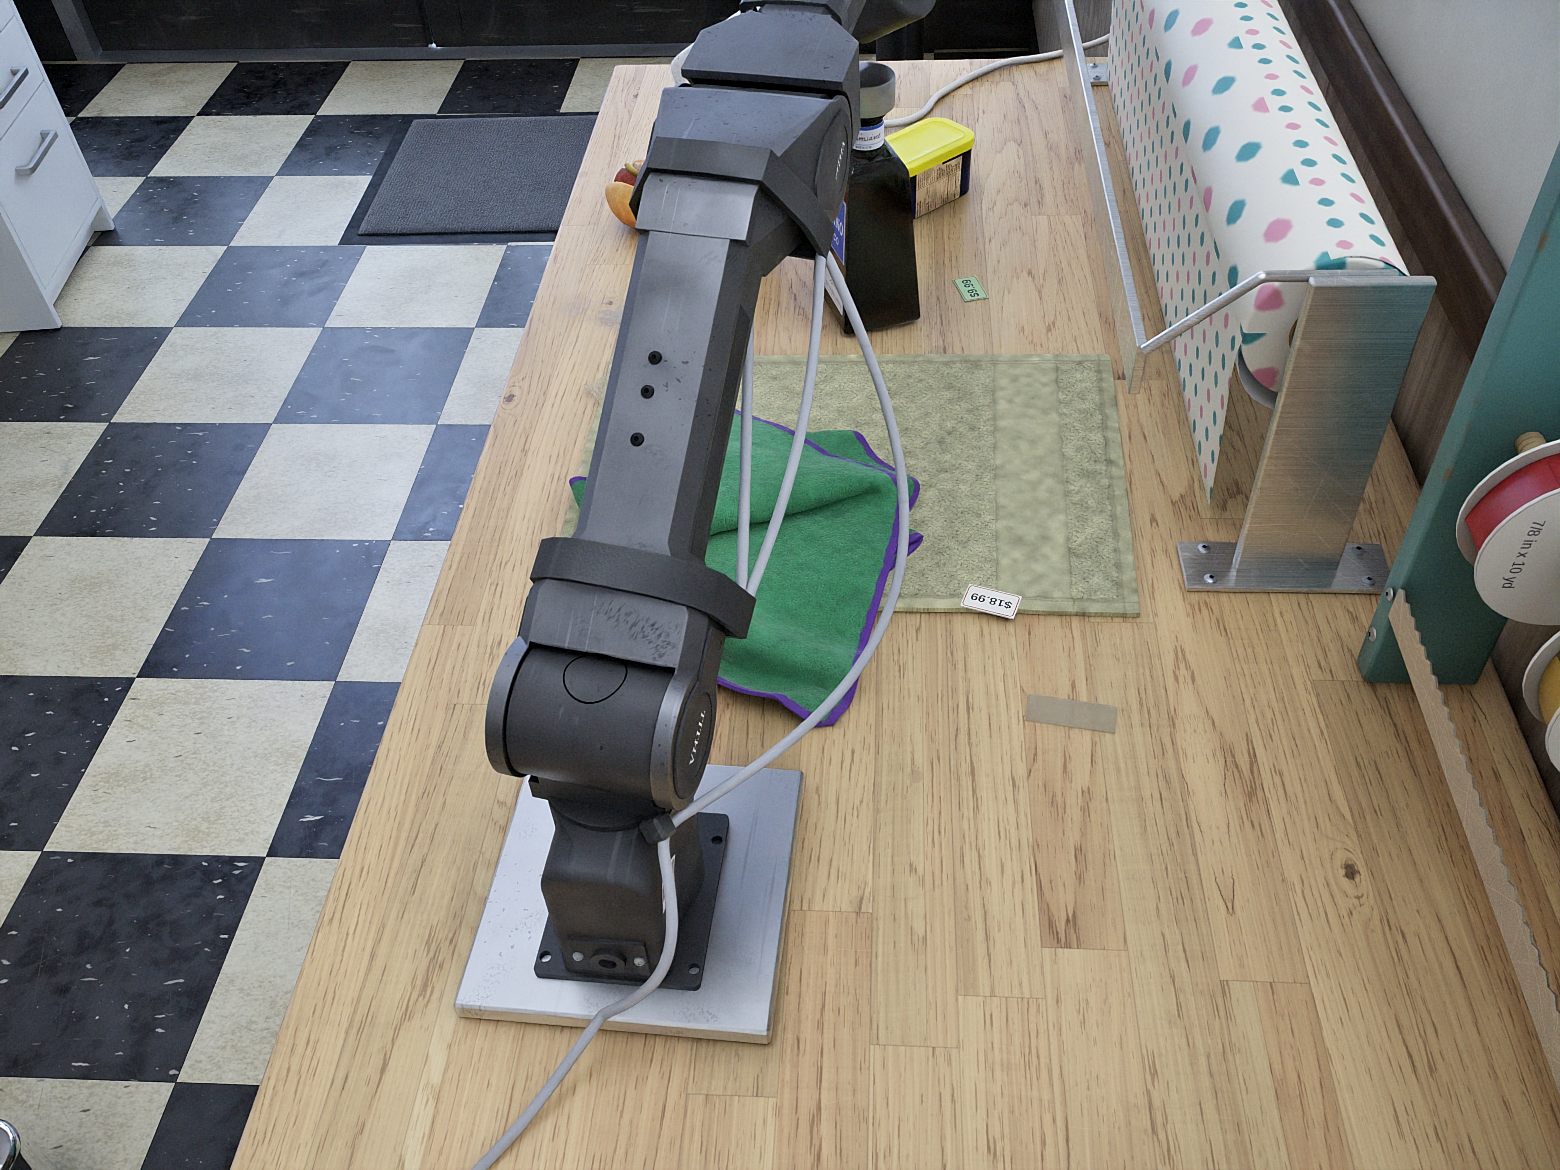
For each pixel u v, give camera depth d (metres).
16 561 2.200
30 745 1.921
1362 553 0.802
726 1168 0.566
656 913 0.575
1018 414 0.912
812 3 0.668
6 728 1.946
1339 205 0.729
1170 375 0.942
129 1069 1.567
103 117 3.353
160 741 1.916
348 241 2.877
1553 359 0.583
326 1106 0.593
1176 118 0.910
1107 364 0.948
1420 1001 0.606
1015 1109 0.579
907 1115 0.579
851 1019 0.611
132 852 1.783
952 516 0.842
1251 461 0.873
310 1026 0.621
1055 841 0.674
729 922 0.635
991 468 0.873
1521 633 0.729
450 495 2.271
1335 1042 0.594
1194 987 0.615
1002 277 1.039
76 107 3.400
